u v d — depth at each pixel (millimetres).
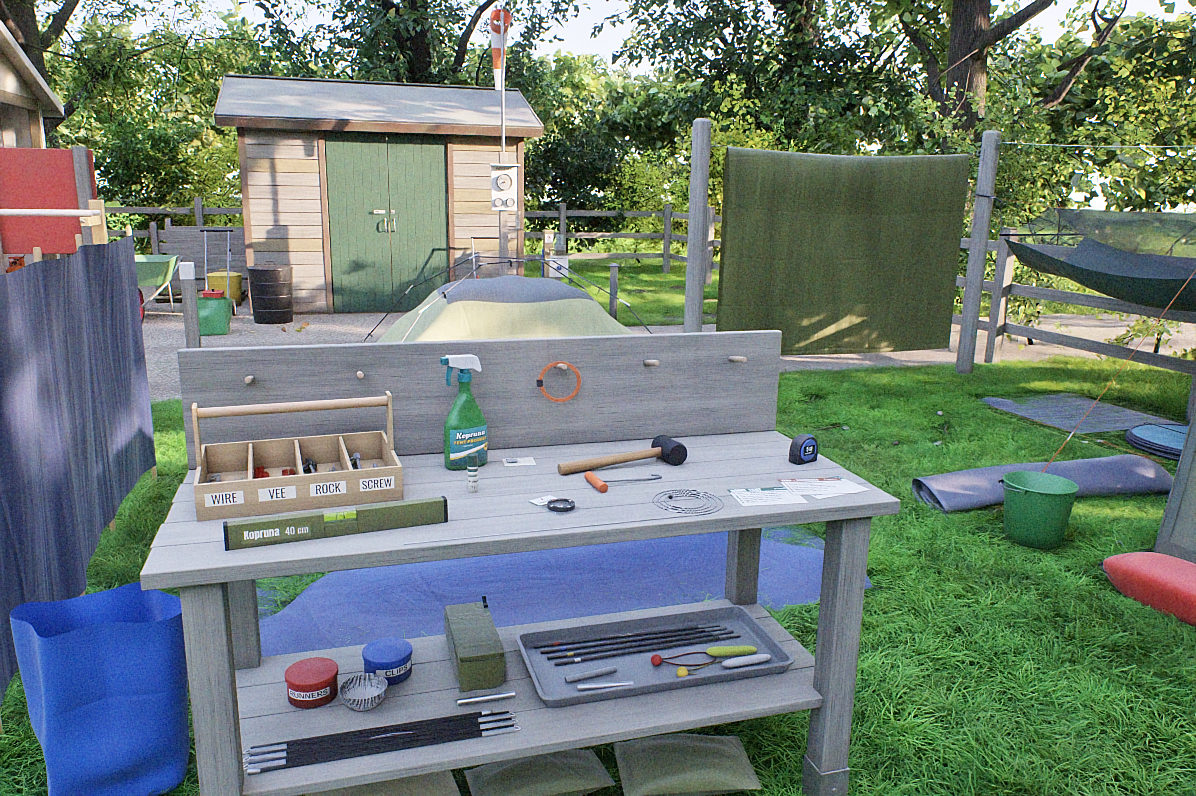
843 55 14785
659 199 14864
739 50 15491
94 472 3277
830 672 1989
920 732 2321
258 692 2003
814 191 6333
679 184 15208
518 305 4983
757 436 2382
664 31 15323
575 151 14240
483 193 9913
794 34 14326
